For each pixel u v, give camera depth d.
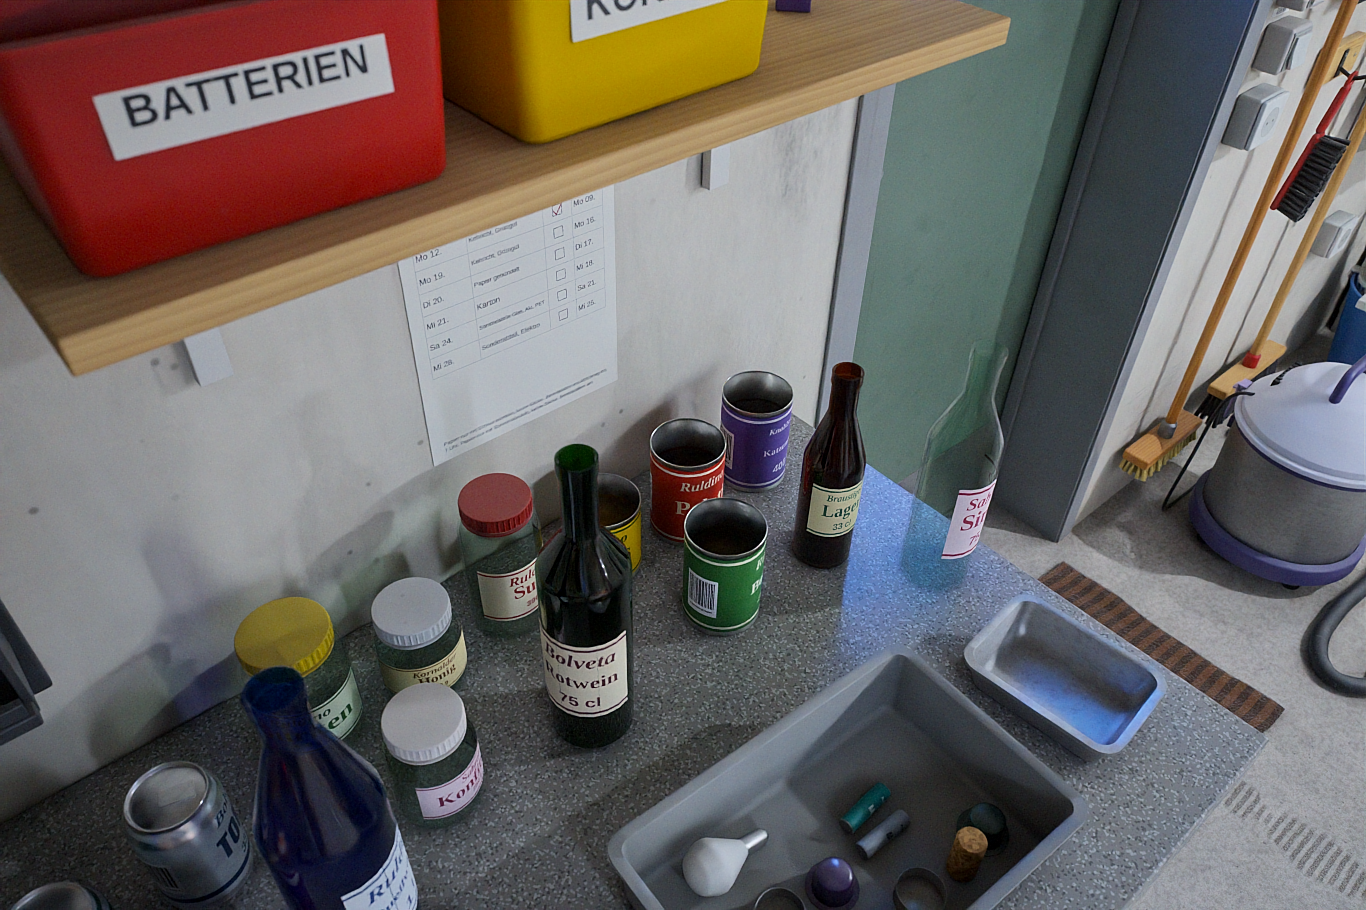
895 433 1.994
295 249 0.499
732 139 0.645
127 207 0.458
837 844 0.812
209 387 0.742
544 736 0.885
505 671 0.935
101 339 0.448
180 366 0.719
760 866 0.797
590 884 0.787
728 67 0.655
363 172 0.521
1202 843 1.800
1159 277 1.896
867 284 1.650
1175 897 1.726
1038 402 2.214
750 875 0.791
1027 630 0.973
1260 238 2.200
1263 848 1.796
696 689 0.925
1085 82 1.779
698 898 0.777
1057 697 0.923
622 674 0.827
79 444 0.700
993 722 0.823
